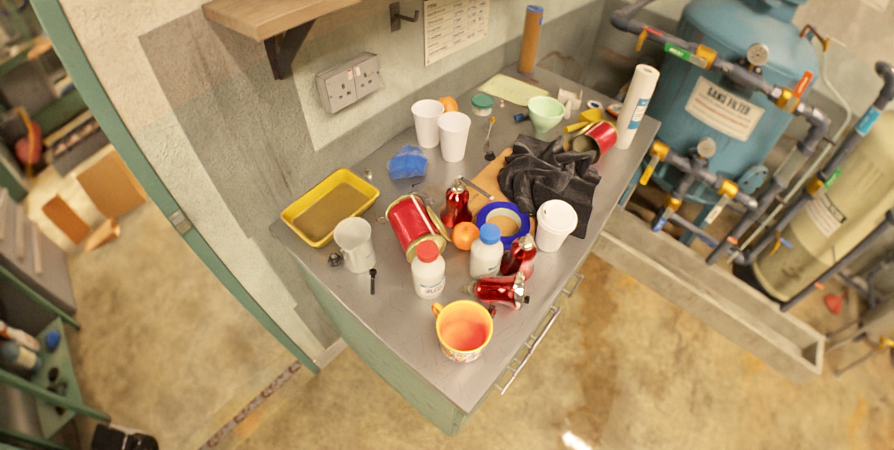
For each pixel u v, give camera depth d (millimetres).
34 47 2080
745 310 1486
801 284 1261
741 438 1116
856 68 1069
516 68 1300
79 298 1463
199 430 1146
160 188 530
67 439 981
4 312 1030
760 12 982
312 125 763
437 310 623
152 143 488
